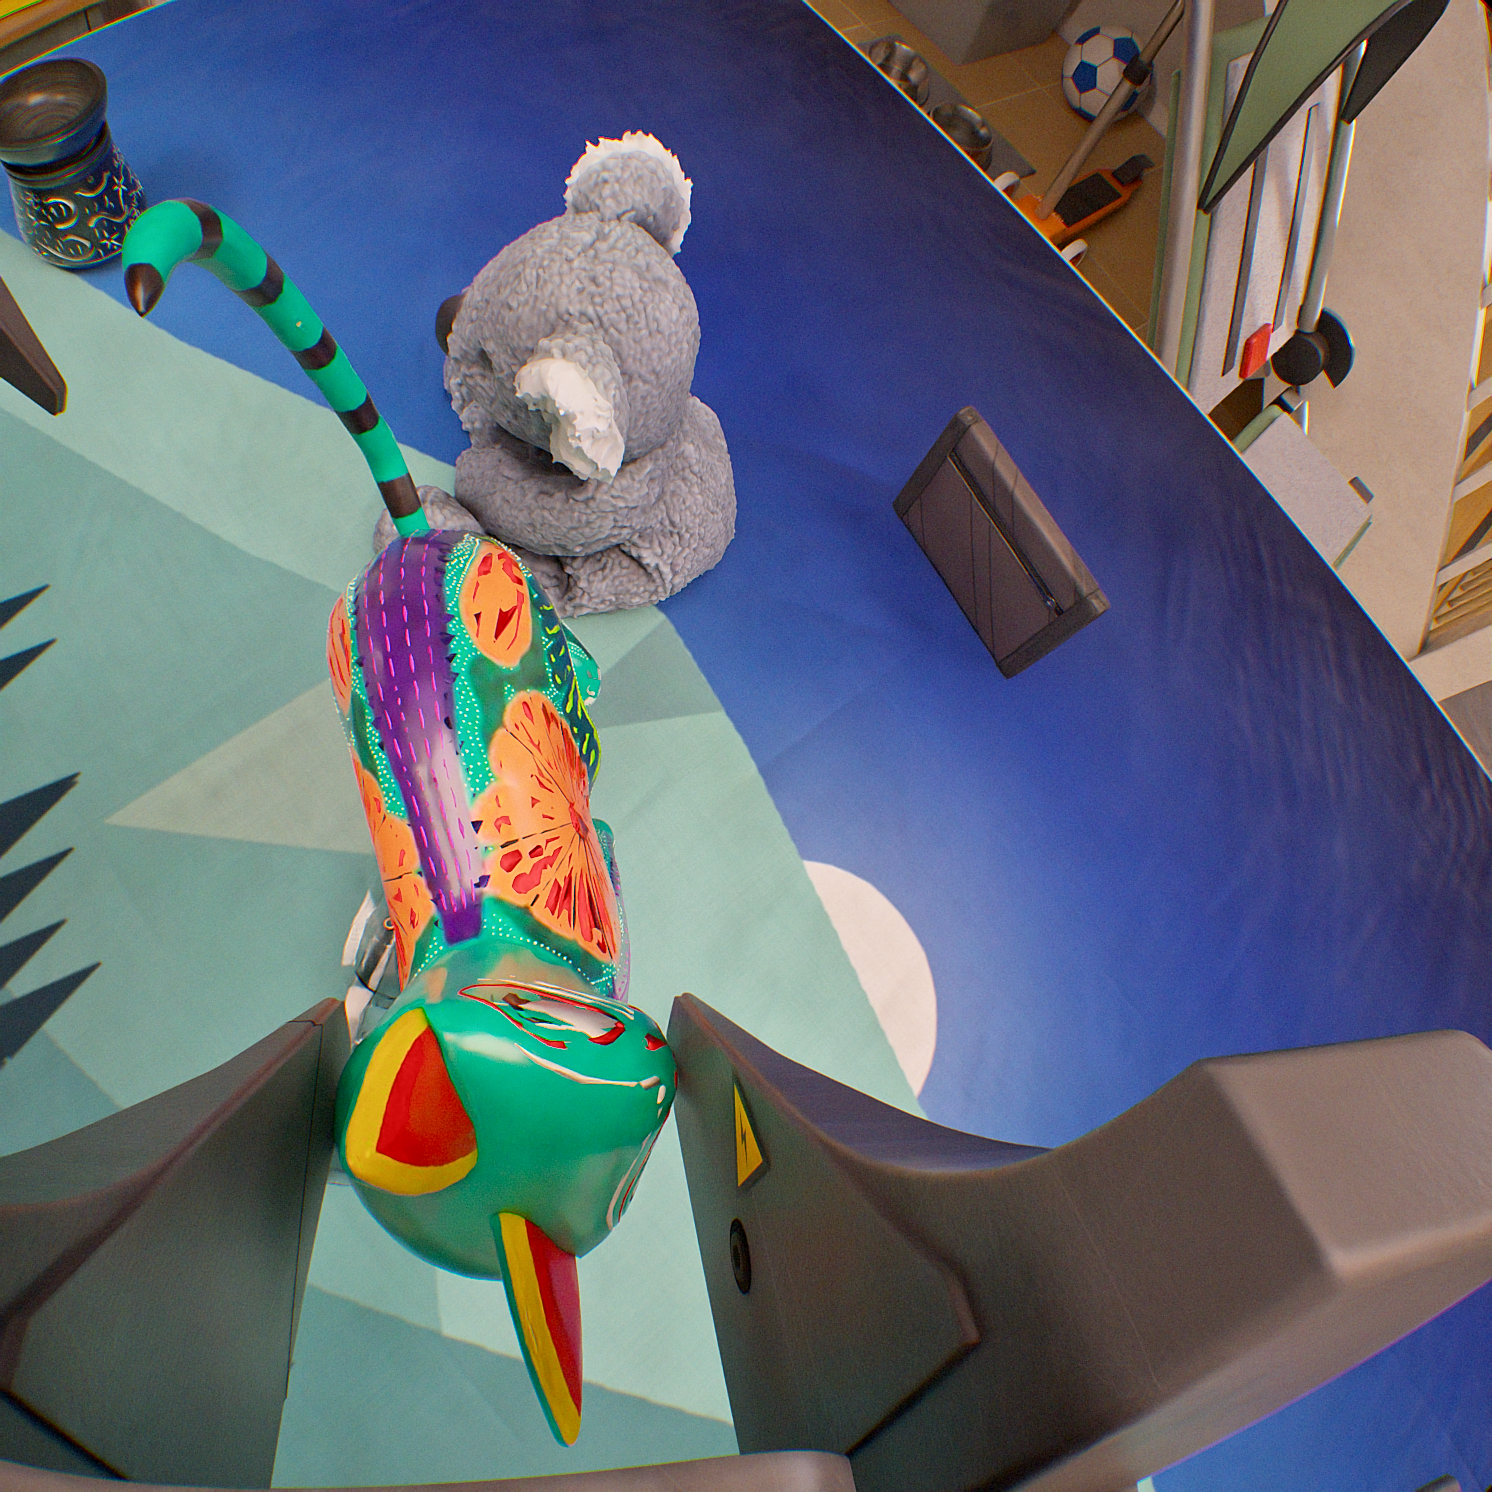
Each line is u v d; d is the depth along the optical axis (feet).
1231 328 3.089
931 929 1.561
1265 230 2.954
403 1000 0.423
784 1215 0.288
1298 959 1.726
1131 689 1.816
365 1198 0.402
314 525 1.511
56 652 1.347
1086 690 1.788
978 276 2.069
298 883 1.341
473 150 1.836
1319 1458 1.434
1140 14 6.551
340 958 1.325
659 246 1.132
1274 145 2.722
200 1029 1.249
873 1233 0.222
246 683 1.408
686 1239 1.323
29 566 1.373
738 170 1.992
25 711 1.310
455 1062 0.385
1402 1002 1.760
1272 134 2.296
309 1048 0.355
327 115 1.779
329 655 0.603
